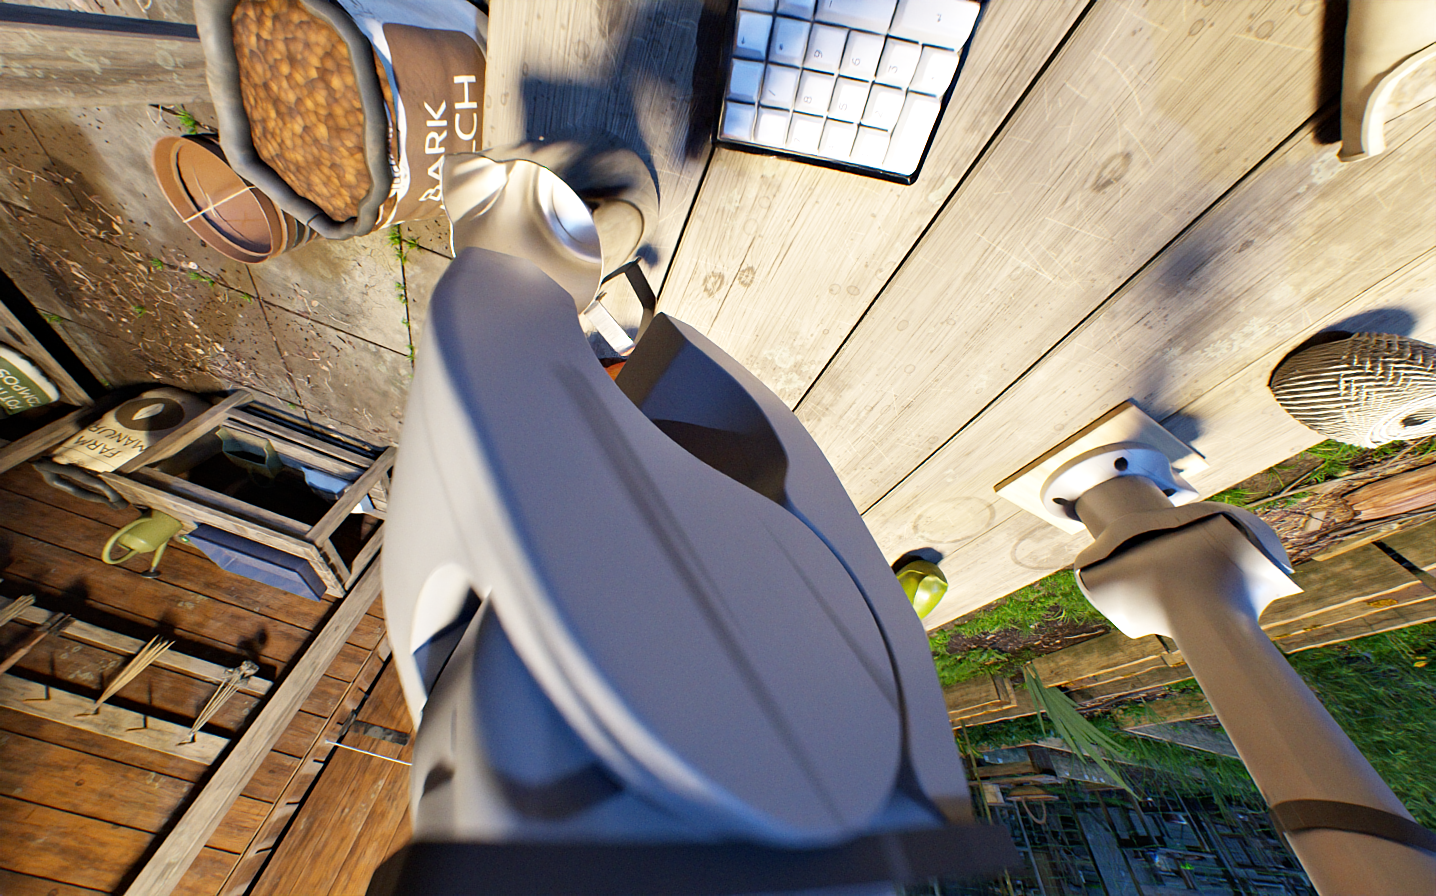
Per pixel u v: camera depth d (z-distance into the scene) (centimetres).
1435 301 21.9
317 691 147.4
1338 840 14.1
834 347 31.5
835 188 24.0
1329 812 14.6
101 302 140.1
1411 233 19.9
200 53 52.1
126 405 155.4
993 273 25.8
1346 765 15.4
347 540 188.8
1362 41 14.1
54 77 40.5
